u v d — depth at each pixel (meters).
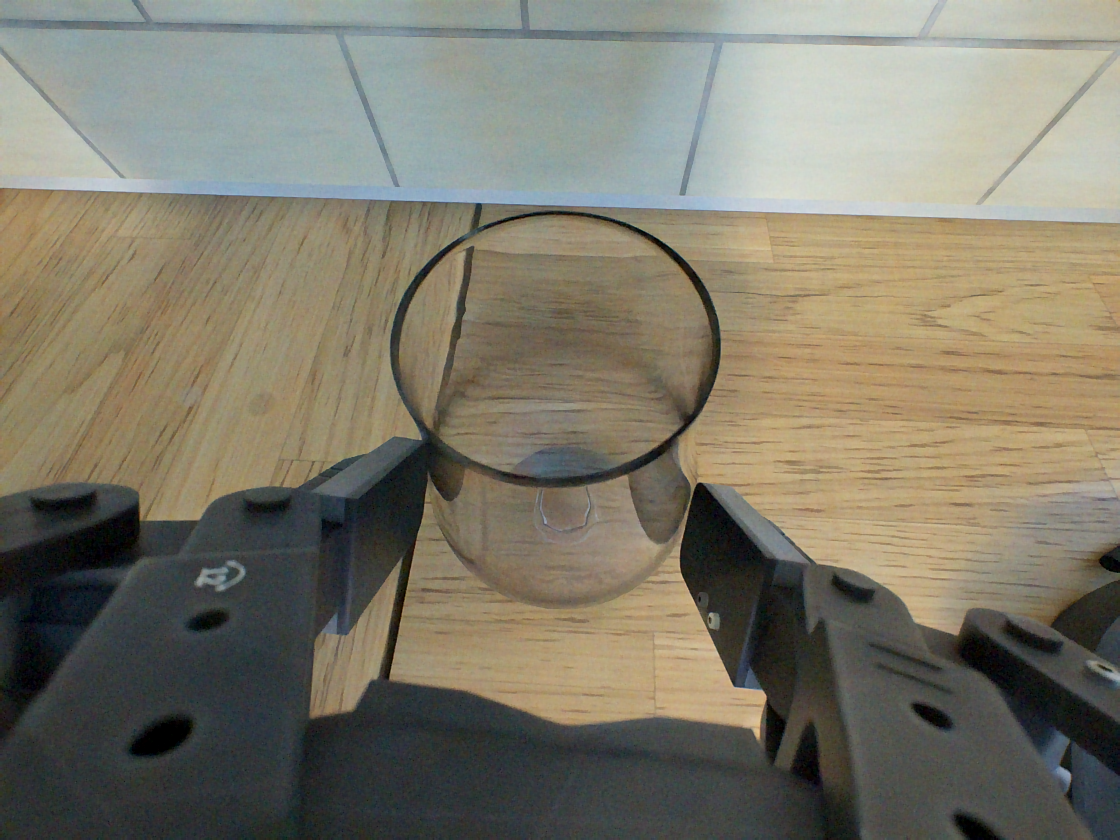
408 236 0.238
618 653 0.153
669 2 0.170
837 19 0.172
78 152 0.239
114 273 0.228
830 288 0.221
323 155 0.232
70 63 0.200
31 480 0.181
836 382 0.198
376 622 0.158
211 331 0.212
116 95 0.211
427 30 0.182
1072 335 0.207
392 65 0.194
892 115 0.201
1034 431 0.187
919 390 0.196
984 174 0.222
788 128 0.208
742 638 0.072
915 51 0.179
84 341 0.210
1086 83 0.186
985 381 0.197
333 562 0.065
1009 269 0.225
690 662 0.152
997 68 0.183
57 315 0.217
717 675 0.150
